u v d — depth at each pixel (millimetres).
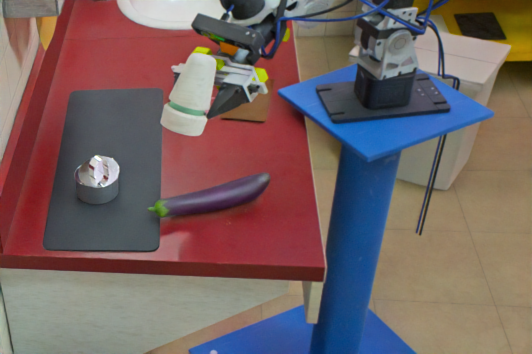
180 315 1487
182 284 1436
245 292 1419
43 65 1780
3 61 1520
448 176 2618
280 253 1370
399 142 1495
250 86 1349
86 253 1433
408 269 2427
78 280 1481
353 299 1868
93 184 1503
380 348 2205
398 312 2309
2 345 1567
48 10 1478
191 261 1383
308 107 1616
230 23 1359
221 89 1370
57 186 1584
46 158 1665
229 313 1459
